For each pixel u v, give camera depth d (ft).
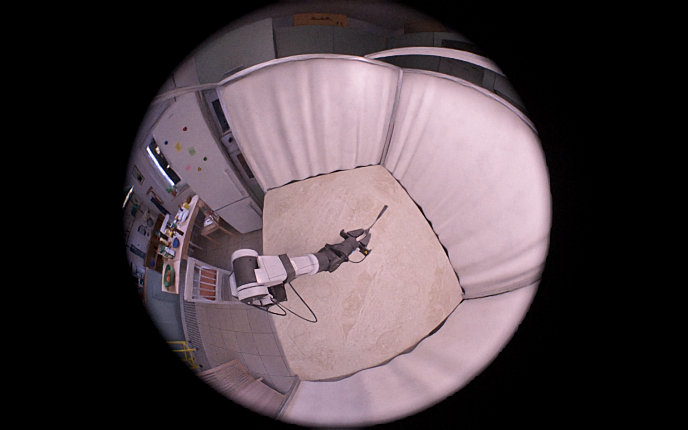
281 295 1.374
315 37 1.046
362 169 3.107
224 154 2.199
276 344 2.468
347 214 2.315
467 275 1.218
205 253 4.263
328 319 1.312
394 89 1.593
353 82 1.401
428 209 2.146
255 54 0.779
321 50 1.461
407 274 1.631
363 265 1.773
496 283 0.572
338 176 2.943
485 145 0.654
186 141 1.184
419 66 1.212
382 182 2.821
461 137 0.974
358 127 2.231
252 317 2.982
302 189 2.714
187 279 1.259
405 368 0.527
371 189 2.683
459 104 0.726
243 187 3.197
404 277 1.609
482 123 0.556
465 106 0.656
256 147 1.850
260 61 0.986
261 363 1.731
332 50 1.510
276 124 1.715
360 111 1.942
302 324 1.249
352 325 1.251
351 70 1.200
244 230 4.804
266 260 0.661
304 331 1.184
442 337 0.727
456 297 1.205
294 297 1.486
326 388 0.484
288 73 1.035
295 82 1.199
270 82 1.053
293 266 0.794
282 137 1.954
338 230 2.130
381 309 1.362
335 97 1.620
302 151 2.356
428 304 1.279
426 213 2.215
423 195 2.199
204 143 1.587
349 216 2.289
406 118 1.825
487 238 0.880
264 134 1.739
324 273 1.715
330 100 1.651
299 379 0.609
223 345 1.681
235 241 4.871
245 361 1.550
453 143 1.151
